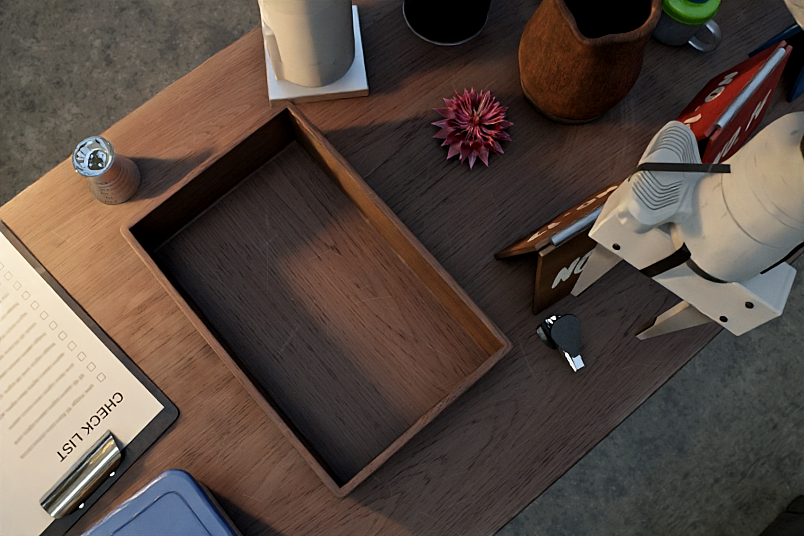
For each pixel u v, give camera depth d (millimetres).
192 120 834
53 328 765
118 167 772
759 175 424
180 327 775
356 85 831
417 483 745
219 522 653
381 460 667
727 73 821
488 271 802
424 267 741
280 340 768
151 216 726
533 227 816
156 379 761
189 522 651
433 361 768
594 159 839
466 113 821
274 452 747
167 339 772
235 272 784
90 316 775
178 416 752
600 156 840
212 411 755
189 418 752
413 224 812
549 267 701
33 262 784
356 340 770
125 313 777
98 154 759
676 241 510
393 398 757
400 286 786
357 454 742
